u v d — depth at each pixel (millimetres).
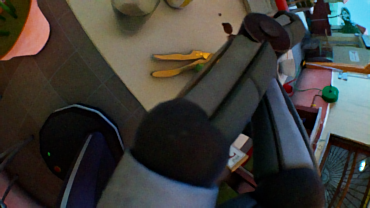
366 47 1164
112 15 196
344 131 1124
